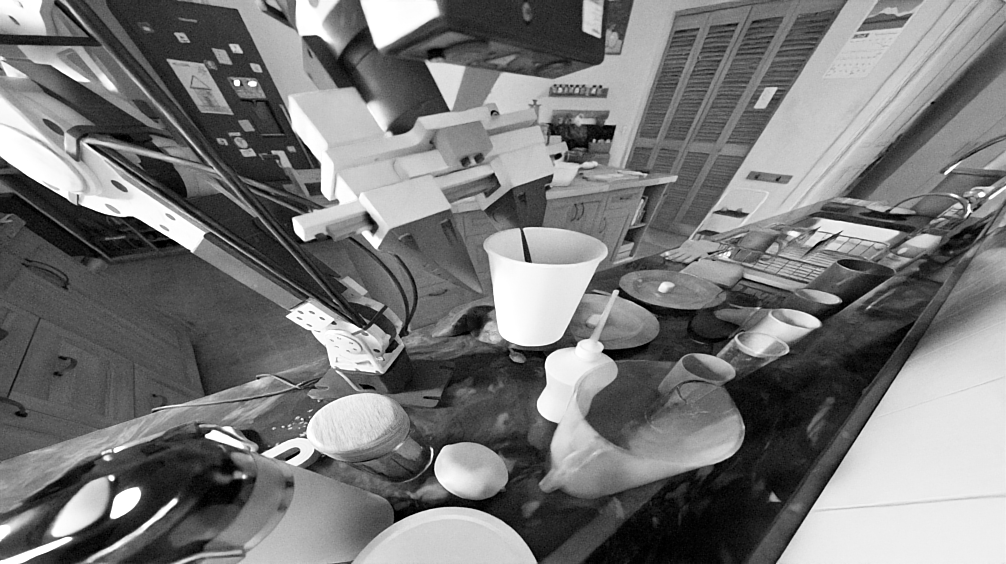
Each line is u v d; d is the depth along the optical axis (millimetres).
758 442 355
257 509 129
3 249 933
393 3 78
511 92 3180
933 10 1794
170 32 1848
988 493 119
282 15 124
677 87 2856
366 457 237
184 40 1892
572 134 3415
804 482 203
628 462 368
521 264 154
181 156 213
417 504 324
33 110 161
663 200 3556
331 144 118
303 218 128
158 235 2835
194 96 2073
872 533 139
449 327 532
